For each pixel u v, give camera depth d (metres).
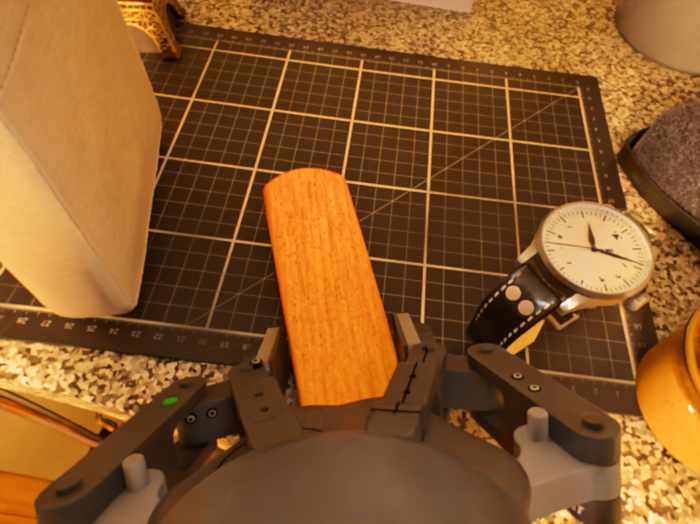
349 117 0.303
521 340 0.227
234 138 0.286
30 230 0.161
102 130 0.188
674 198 0.274
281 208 0.228
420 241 0.257
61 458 0.865
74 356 0.214
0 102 0.130
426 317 0.233
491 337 0.192
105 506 0.114
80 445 0.910
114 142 0.201
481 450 0.111
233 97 0.304
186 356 0.214
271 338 0.192
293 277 0.209
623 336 0.236
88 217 0.175
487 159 0.292
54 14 0.165
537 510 0.110
